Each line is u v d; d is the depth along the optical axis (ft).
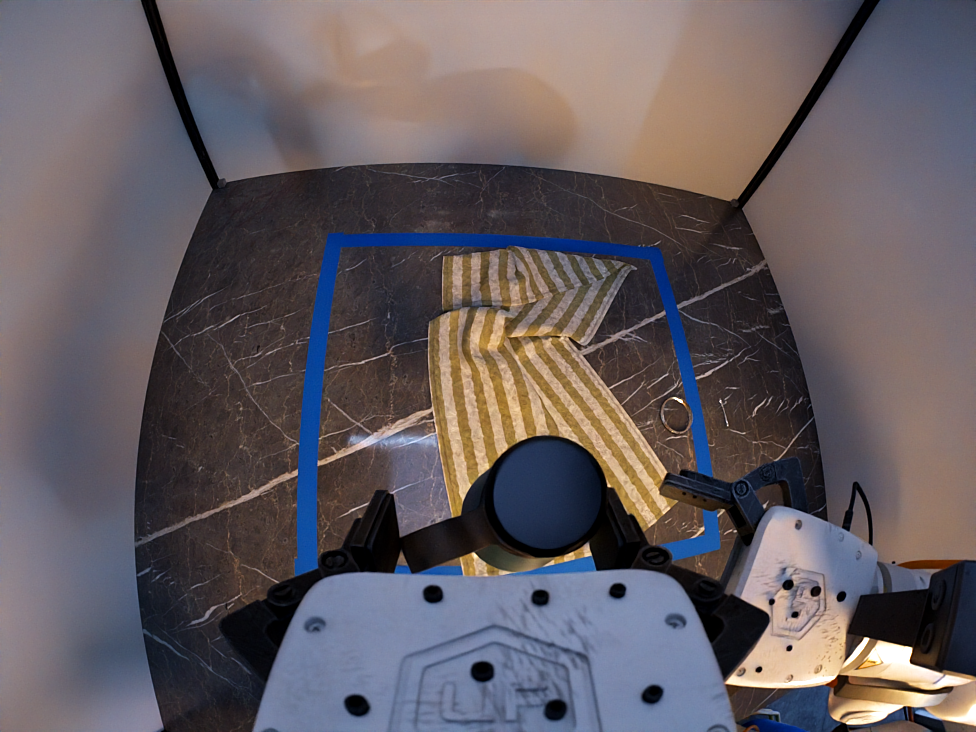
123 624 1.284
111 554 1.402
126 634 1.273
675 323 2.573
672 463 2.211
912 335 1.418
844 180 1.821
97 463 1.453
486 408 2.222
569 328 2.385
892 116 1.139
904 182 1.244
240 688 1.457
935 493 1.119
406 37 1.869
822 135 1.897
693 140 2.603
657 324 2.554
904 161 1.185
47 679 0.558
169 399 2.046
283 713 0.167
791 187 2.447
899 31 0.761
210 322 2.264
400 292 2.456
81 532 1.187
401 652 0.233
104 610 1.166
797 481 0.606
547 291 2.528
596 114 2.486
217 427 2.031
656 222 2.922
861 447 1.884
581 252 2.707
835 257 2.105
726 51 1.748
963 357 0.985
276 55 1.790
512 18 1.775
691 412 2.305
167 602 1.576
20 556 0.691
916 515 1.243
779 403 2.439
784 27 1.368
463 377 2.278
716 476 2.201
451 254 2.595
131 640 1.294
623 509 0.466
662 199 3.047
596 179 3.031
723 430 2.319
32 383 0.962
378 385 2.228
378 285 2.462
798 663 0.390
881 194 1.489
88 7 0.615
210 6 1.241
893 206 1.407
